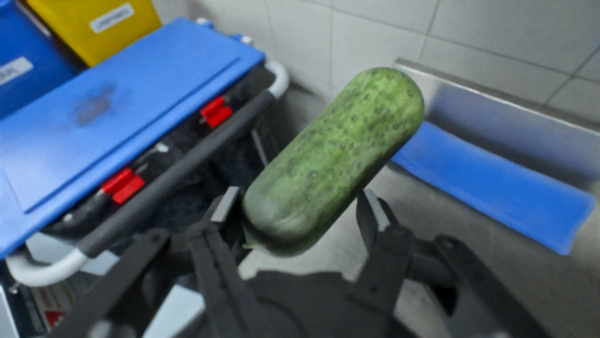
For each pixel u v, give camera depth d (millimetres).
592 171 335
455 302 97
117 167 346
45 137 384
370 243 121
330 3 447
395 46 421
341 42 489
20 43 435
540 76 320
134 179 367
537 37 297
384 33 418
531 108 335
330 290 80
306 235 130
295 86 696
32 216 313
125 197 362
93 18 491
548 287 309
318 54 552
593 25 262
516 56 322
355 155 134
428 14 356
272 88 420
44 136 386
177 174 346
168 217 506
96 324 68
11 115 435
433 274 101
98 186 348
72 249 1370
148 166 382
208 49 463
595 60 278
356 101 143
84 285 417
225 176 634
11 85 454
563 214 337
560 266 319
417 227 367
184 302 1155
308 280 84
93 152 354
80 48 502
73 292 382
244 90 434
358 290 73
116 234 316
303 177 129
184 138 395
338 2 435
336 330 60
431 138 419
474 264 89
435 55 388
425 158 412
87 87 444
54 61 481
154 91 414
